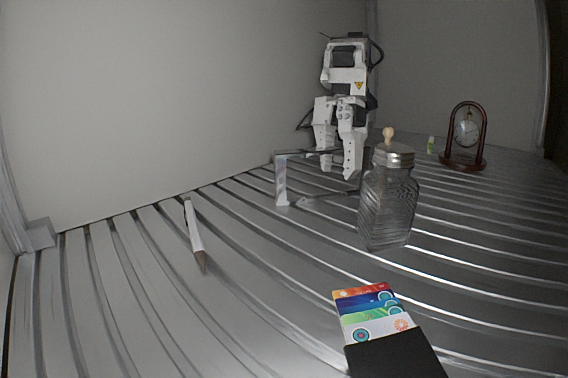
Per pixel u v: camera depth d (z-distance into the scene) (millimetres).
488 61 497
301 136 514
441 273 151
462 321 102
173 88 284
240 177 380
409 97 696
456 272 147
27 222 145
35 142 159
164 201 289
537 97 406
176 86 286
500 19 437
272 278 168
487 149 491
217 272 186
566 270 87
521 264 126
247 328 121
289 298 147
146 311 131
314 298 153
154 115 270
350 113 257
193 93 308
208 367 89
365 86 268
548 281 91
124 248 186
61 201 186
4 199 115
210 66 320
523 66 421
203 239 216
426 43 619
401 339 97
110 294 127
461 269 149
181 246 202
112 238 199
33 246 139
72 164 196
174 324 116
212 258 189
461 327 95
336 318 127
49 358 51
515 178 304
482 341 77
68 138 190
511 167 354
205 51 309
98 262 158
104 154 226
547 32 324
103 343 84
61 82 175
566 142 1065
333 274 180
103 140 223
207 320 134
